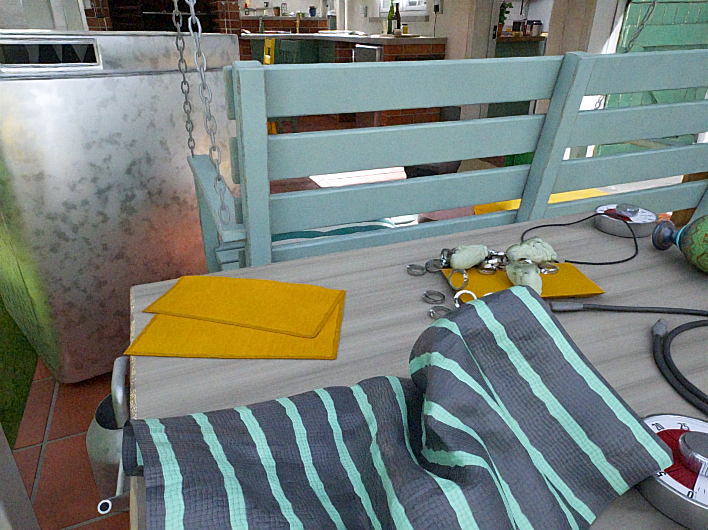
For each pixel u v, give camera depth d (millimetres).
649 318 491
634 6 3109
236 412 328
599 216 692
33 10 2156
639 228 666
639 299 525
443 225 1027
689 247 567
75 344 1454
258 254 848
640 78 1003
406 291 540
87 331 1460
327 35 5524
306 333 461
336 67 761
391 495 240
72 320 1425
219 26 5499
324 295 523
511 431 275
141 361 428
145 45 1337
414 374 345
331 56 5639
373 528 268
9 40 1161
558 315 495
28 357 1679
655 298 527
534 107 6165
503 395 312
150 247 1488
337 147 836
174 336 459
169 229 1510
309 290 527
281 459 295
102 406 1205
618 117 1040
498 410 279
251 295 524
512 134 961
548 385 307
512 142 972
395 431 296
